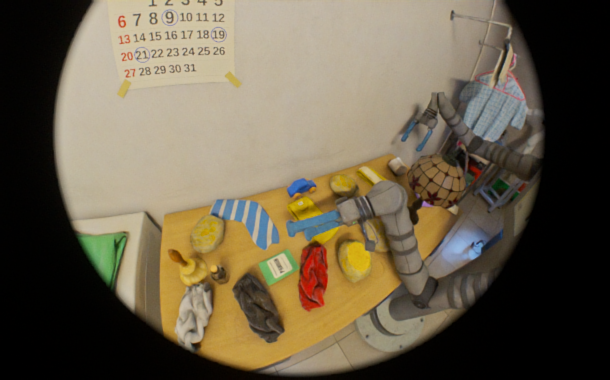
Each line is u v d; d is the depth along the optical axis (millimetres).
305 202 594
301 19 390
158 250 458
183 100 370
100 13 193
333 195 674
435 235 516
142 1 226
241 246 459
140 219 421
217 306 306
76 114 248
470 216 1473
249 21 345
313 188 657
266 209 587
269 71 430
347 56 506
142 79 301
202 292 306
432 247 475
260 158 573
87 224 334
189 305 264
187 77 347
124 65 268
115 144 332
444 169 421
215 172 521
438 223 562
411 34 571
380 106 714
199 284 323
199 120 414
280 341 258
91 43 210
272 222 542
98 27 204
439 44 684
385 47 551
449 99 1071
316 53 458
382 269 423
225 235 480
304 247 480
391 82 664
